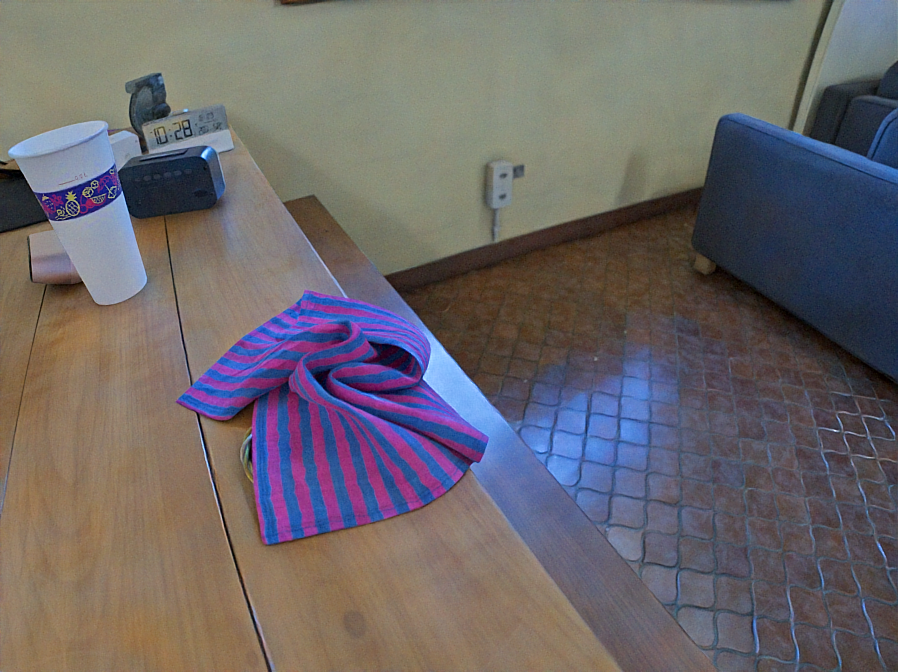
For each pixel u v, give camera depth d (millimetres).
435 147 1542
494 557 273
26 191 766
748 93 2079
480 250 1851
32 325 457
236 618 245
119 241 452
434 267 1796
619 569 553
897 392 1325
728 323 1610
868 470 1124
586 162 1862
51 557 267
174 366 402
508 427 729
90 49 963
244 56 1139
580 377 1443
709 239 1739
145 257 550
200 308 465
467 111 1520
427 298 1761
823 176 1268
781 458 1180
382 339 376
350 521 291
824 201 1288
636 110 1830
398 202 1592
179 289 492
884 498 1058
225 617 246
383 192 1548
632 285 1792
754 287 1638
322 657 231
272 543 281
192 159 595
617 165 1945
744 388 1378
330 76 1271
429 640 238
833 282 1342
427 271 1791
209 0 1026
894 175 1123
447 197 1667
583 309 1687
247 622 244
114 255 452
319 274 501
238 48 1121
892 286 1186
